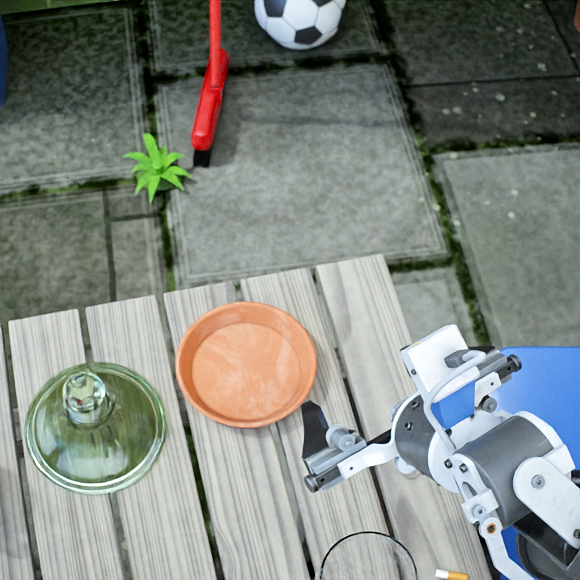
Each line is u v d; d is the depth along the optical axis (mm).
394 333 1061
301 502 953
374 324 1066
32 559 913
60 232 1969
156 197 2029
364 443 638
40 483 948
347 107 2189
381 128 2161
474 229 2026
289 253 1969
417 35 2331
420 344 560
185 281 1922
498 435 545
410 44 2312
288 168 2086
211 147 2094
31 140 2096
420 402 618
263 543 929
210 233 1986
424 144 2145
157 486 954
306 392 986
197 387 1006
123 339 1040
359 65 2264
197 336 1028
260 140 2124
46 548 913
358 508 953
